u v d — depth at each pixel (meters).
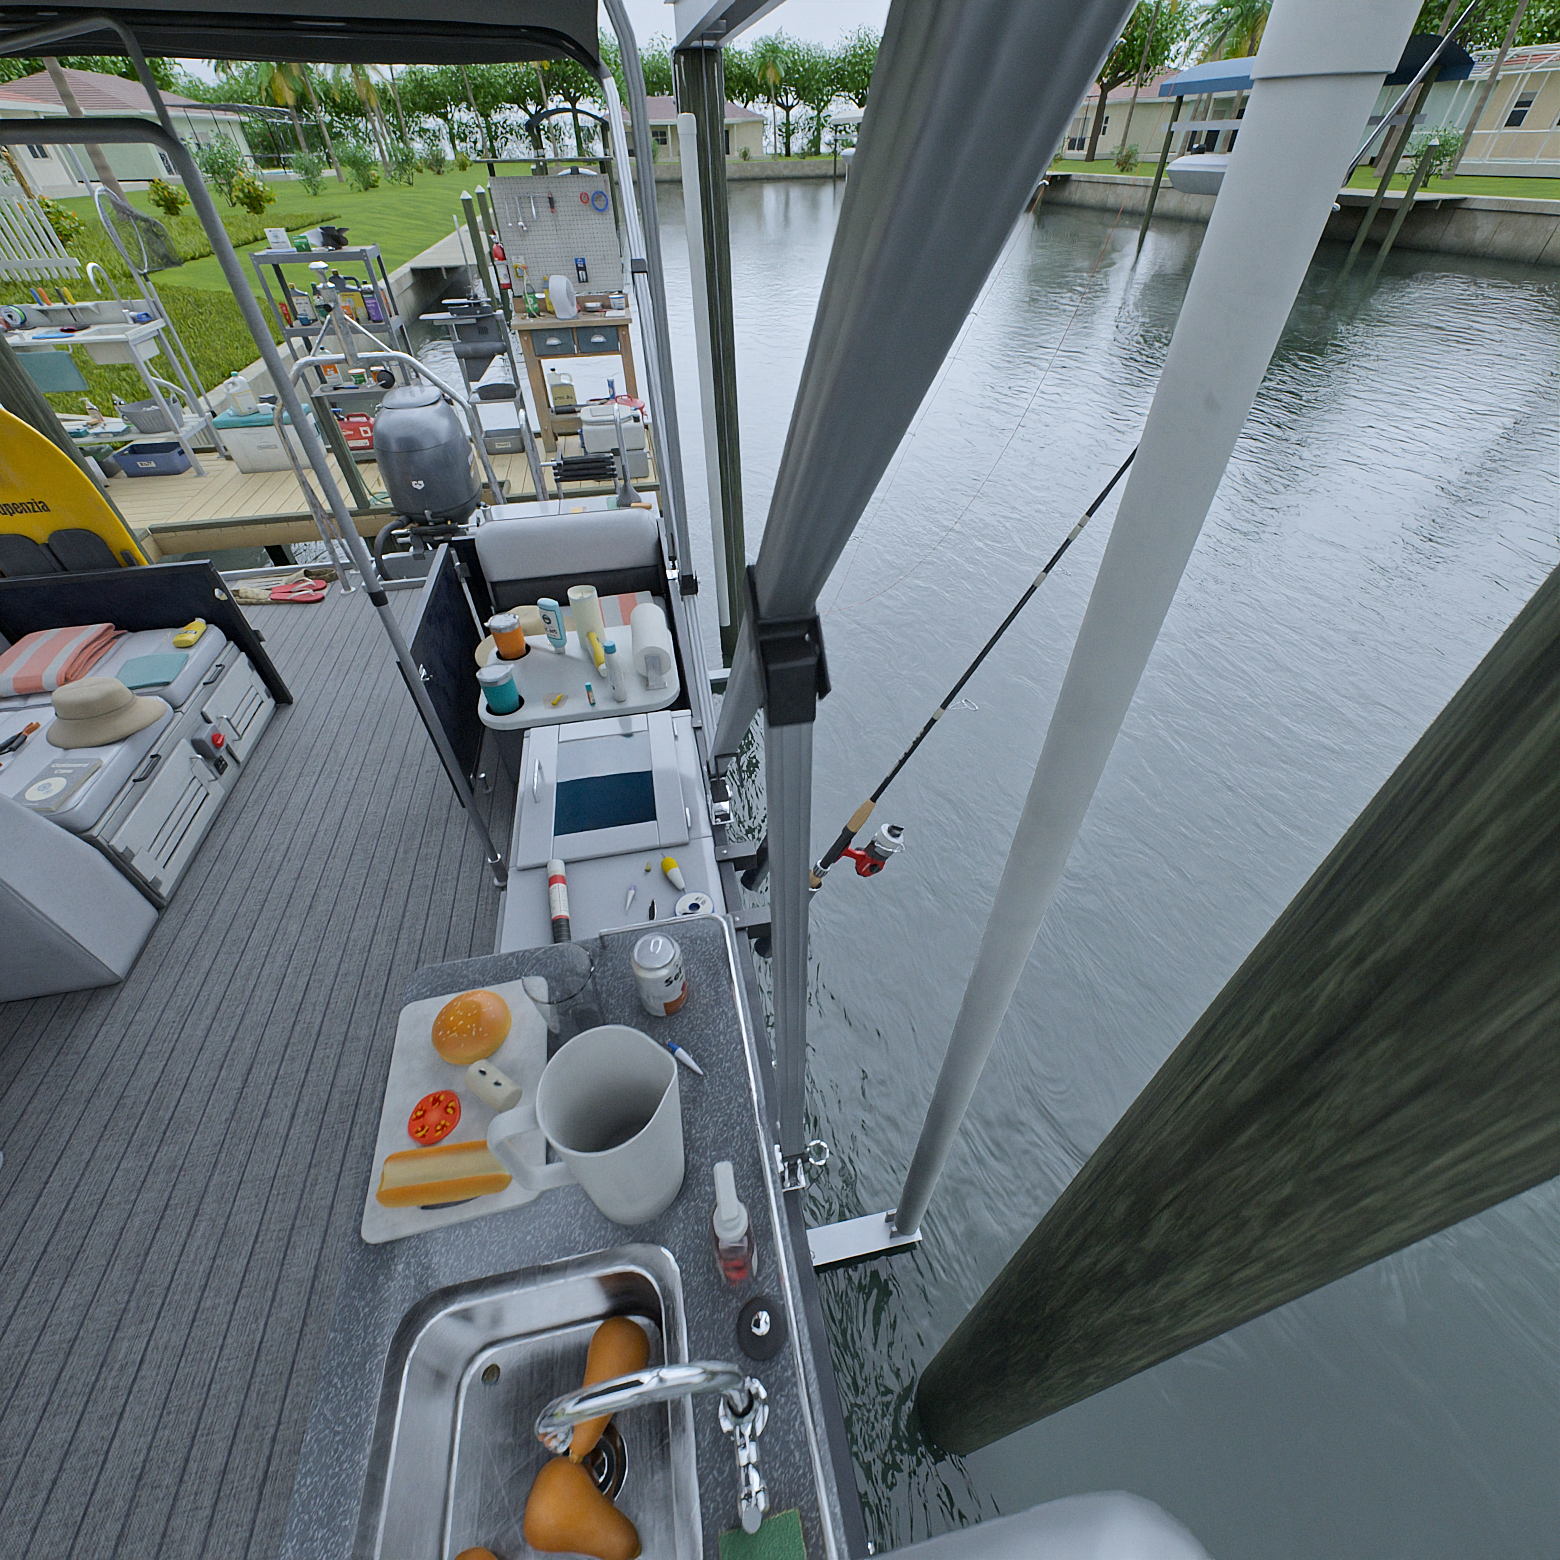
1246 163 0.460
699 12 2.549
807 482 0.261
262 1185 1.648
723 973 1.027
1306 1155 0.529
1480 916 0.379
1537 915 0.355
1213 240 0.492
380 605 1.619
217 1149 1.709
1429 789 0.404
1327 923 0.479
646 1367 0.803
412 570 4.107
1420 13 30.871
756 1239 0.778
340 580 3.799
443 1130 0.854
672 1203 0.806
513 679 1.888
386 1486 0.640
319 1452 0.658
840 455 0.244
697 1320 0.726
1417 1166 0.472
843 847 1.278
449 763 1.953
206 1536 1.234
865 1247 2.288
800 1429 0.663
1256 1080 0.551
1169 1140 0.675
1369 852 0.447
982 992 1.134
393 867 2.369
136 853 2.148
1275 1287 0.658
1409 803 0.418
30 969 1.933
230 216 19.504
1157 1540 0.296
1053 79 0.125
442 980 1.026
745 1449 0.617
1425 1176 0.474
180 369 5.177
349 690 3.149
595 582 2.790
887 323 0.181
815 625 0.434
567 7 1.291
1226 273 0.491
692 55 3.006
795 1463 0.647
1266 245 0.472
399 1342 0.715
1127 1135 0.771
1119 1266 0.809
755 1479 0.604
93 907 1.984
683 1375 0.497
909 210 0.147
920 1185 1.741
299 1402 1.363
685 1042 0.949
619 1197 0.715
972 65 0.120
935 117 0.128
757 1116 0.840
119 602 2.658
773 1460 0.648
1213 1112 0.606
